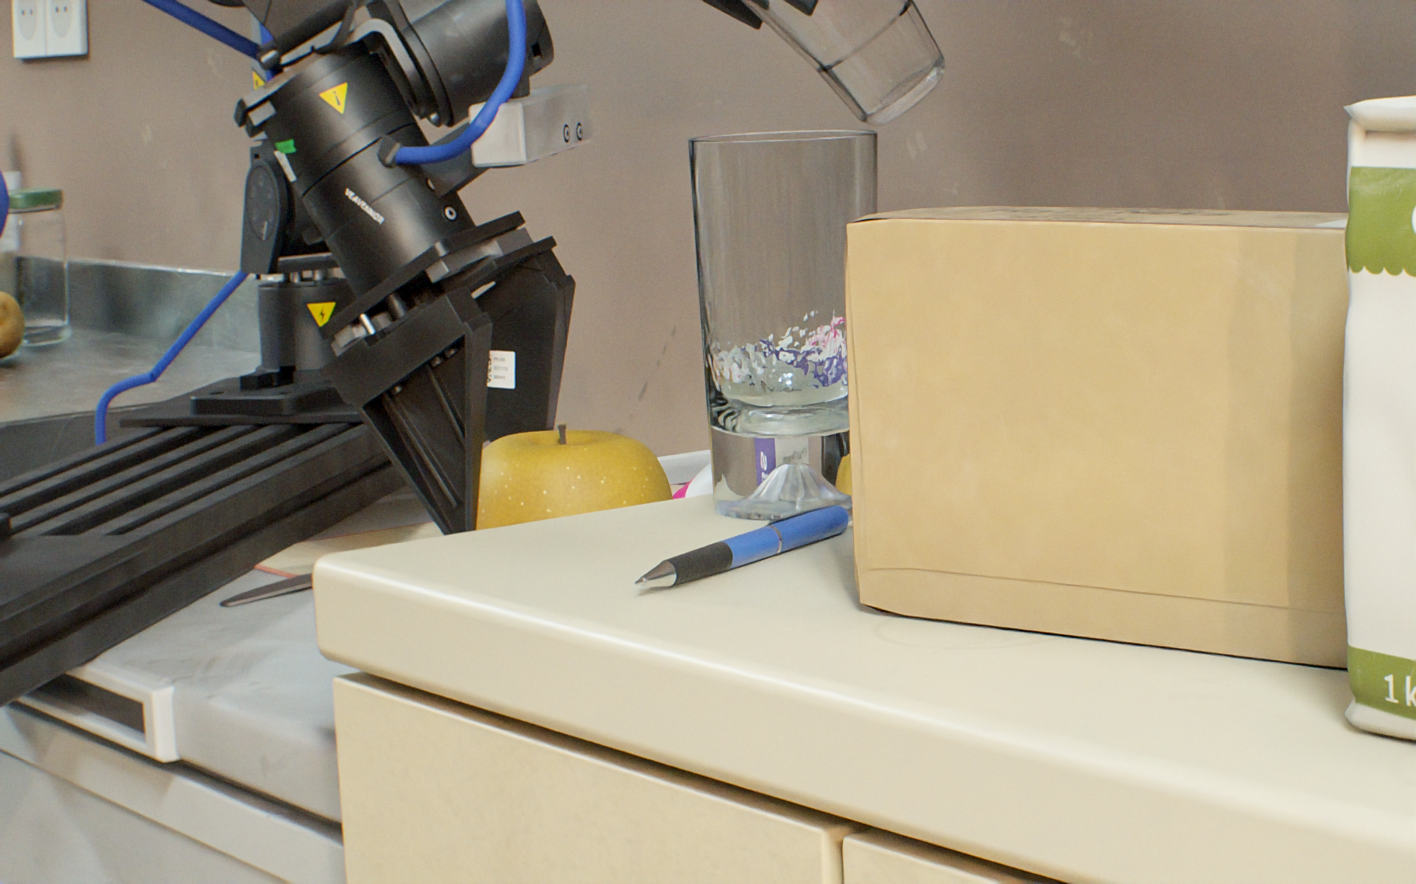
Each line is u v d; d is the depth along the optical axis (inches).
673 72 81.17
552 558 43.41
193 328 76.33
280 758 48.33
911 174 74.11
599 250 84.79
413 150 52.66
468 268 54.09
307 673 51.87
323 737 47.38
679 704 37.22
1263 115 65.00
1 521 54.34
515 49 51.82
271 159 72.67
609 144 83.85
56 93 112.42
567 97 53.55
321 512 65.97
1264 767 30.63
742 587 40.86
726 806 37.07
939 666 35.72
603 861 39.35
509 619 40.10
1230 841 30.16
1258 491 35.11
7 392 90.22
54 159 113.13
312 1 52.16
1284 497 34.91
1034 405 36.81
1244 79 65.30
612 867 39.20
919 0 73.15
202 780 51.56
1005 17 70.87
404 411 52.78
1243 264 34.83
